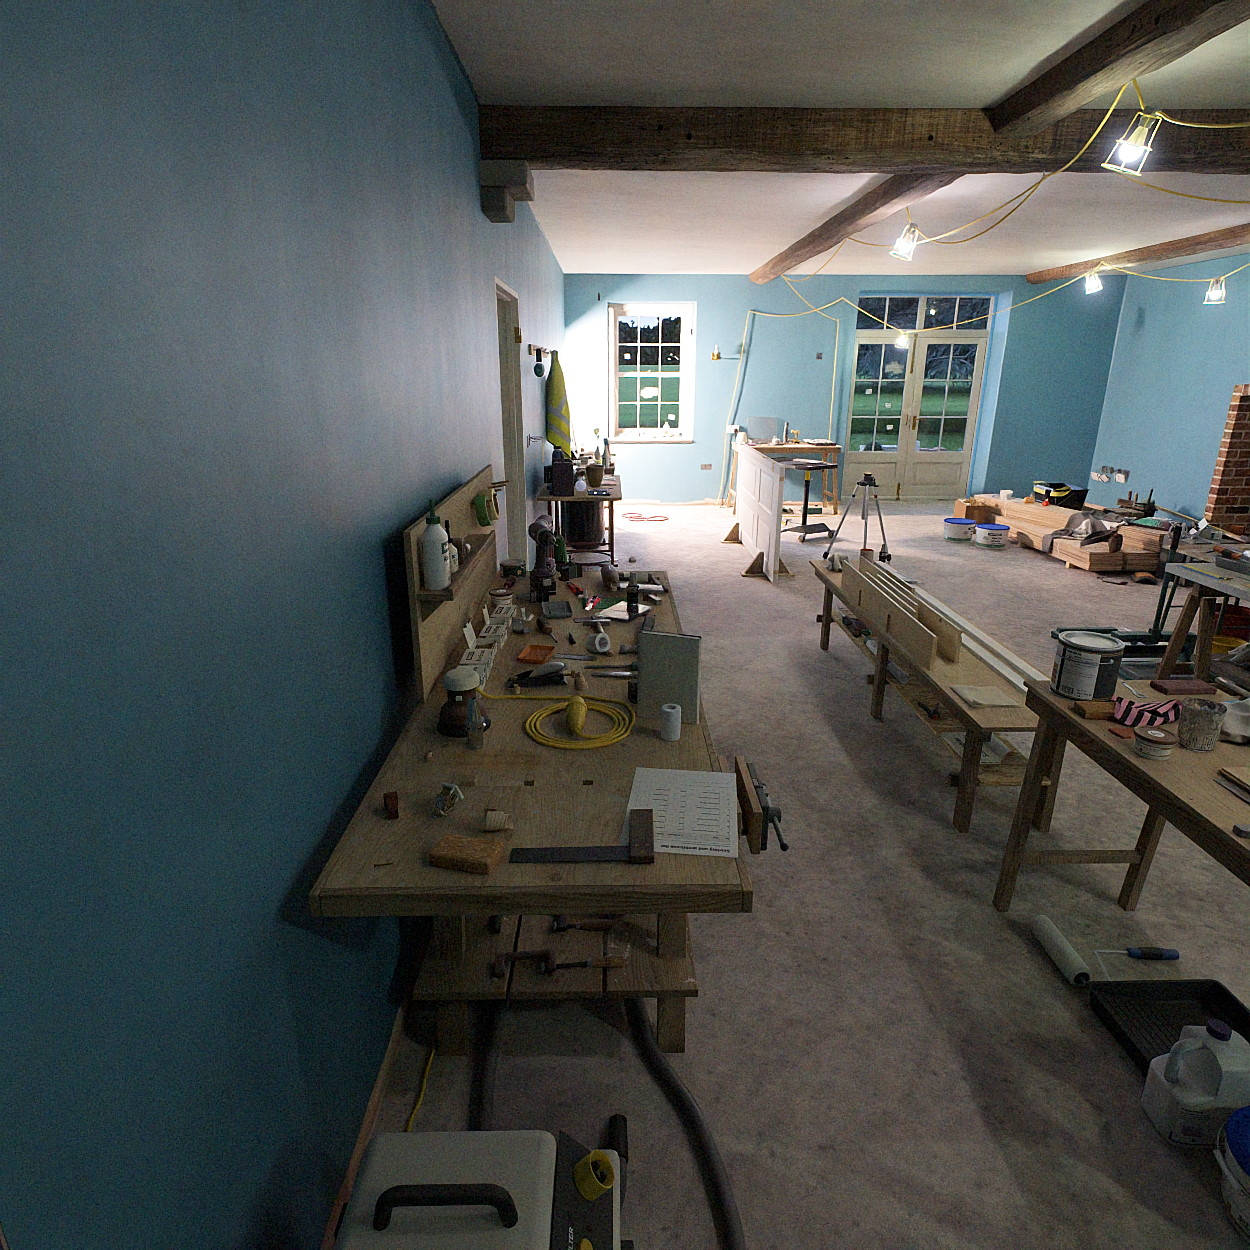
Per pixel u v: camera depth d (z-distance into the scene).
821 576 4.722
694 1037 2.046
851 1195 1.660
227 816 1.118
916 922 2.472
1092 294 9.220
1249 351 7.440
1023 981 2.238
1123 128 3.326
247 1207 1.182
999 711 2.748
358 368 1.702
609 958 1.922
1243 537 4.938
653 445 9.671
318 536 1.466
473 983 1.880
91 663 0.828
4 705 0.711
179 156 1.002
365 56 1.764
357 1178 1.168
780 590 6.150
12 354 0.722
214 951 1.082
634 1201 1.646
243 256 1.173
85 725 0.819
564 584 3.053
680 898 1.270
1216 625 4.813
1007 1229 1.598
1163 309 8.586
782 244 6.895
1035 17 2.444
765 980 2.236
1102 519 7.058
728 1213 1.591
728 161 3.402
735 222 5.856
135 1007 0.904
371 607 1.787
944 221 5.816
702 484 9.831
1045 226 6.029
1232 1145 1.594
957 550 7.516
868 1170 1.711
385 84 1.919
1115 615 5.550
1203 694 2.192
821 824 2.999
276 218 1.289
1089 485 9.899
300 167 1.390
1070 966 2.217
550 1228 1.110
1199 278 8.068
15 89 0.729
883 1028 2.076
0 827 0.706
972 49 2.685
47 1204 0.767
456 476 2.771
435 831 1.427
